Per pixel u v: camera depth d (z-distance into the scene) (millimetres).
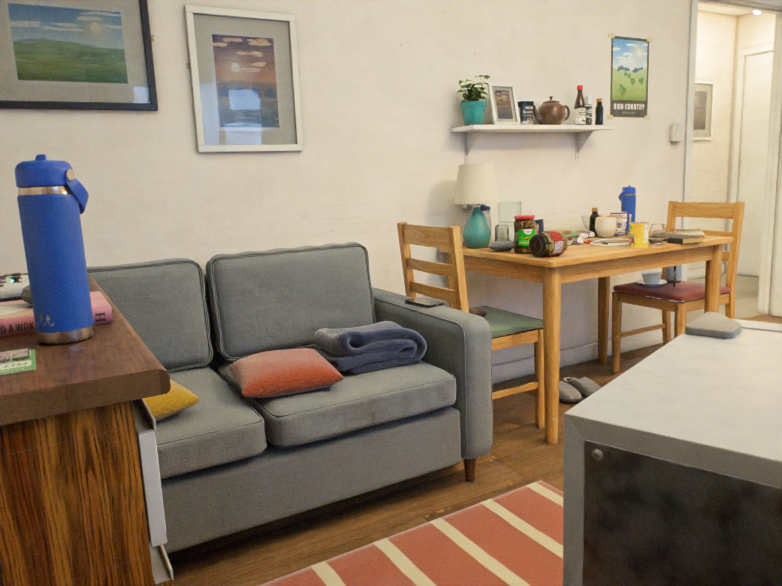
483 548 1830
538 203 3275
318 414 1834
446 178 2975
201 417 1744
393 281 2907
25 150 2129
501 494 2146
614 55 3399
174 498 1675
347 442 1916
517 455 2437
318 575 1729
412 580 1698
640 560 534
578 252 2556
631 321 3753
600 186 3479
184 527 1699
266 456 1816
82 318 830
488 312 2771
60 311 810
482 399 2128
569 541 576
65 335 817
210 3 2357
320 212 2684
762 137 5805
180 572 1786
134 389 683
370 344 2068
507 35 3039
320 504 1898
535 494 2115
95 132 2225
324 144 2653
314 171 2647
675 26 3604
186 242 2429
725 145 6034
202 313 2201
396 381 1997
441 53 2872
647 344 3832
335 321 2419
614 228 3048
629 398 587
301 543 1905
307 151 2620
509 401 3015
